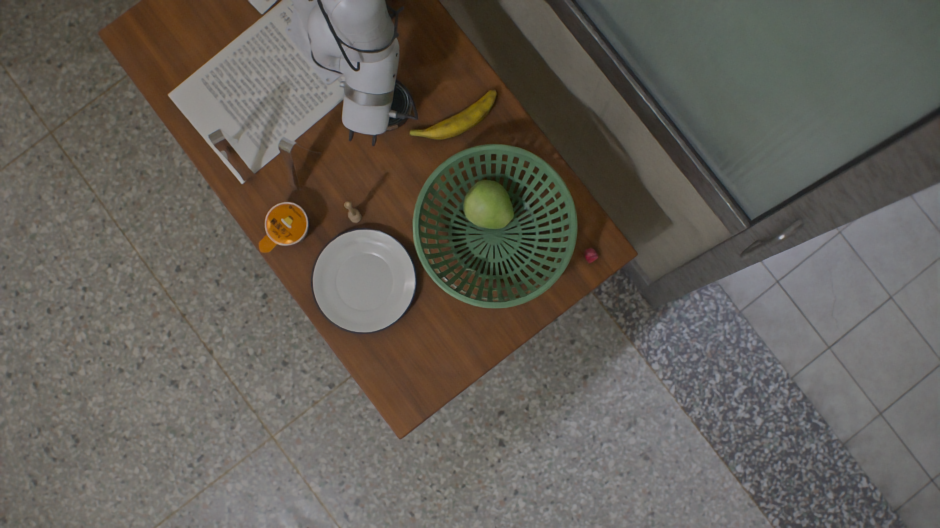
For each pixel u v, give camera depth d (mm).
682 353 2373
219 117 1686
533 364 2369
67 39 2439
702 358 2372
